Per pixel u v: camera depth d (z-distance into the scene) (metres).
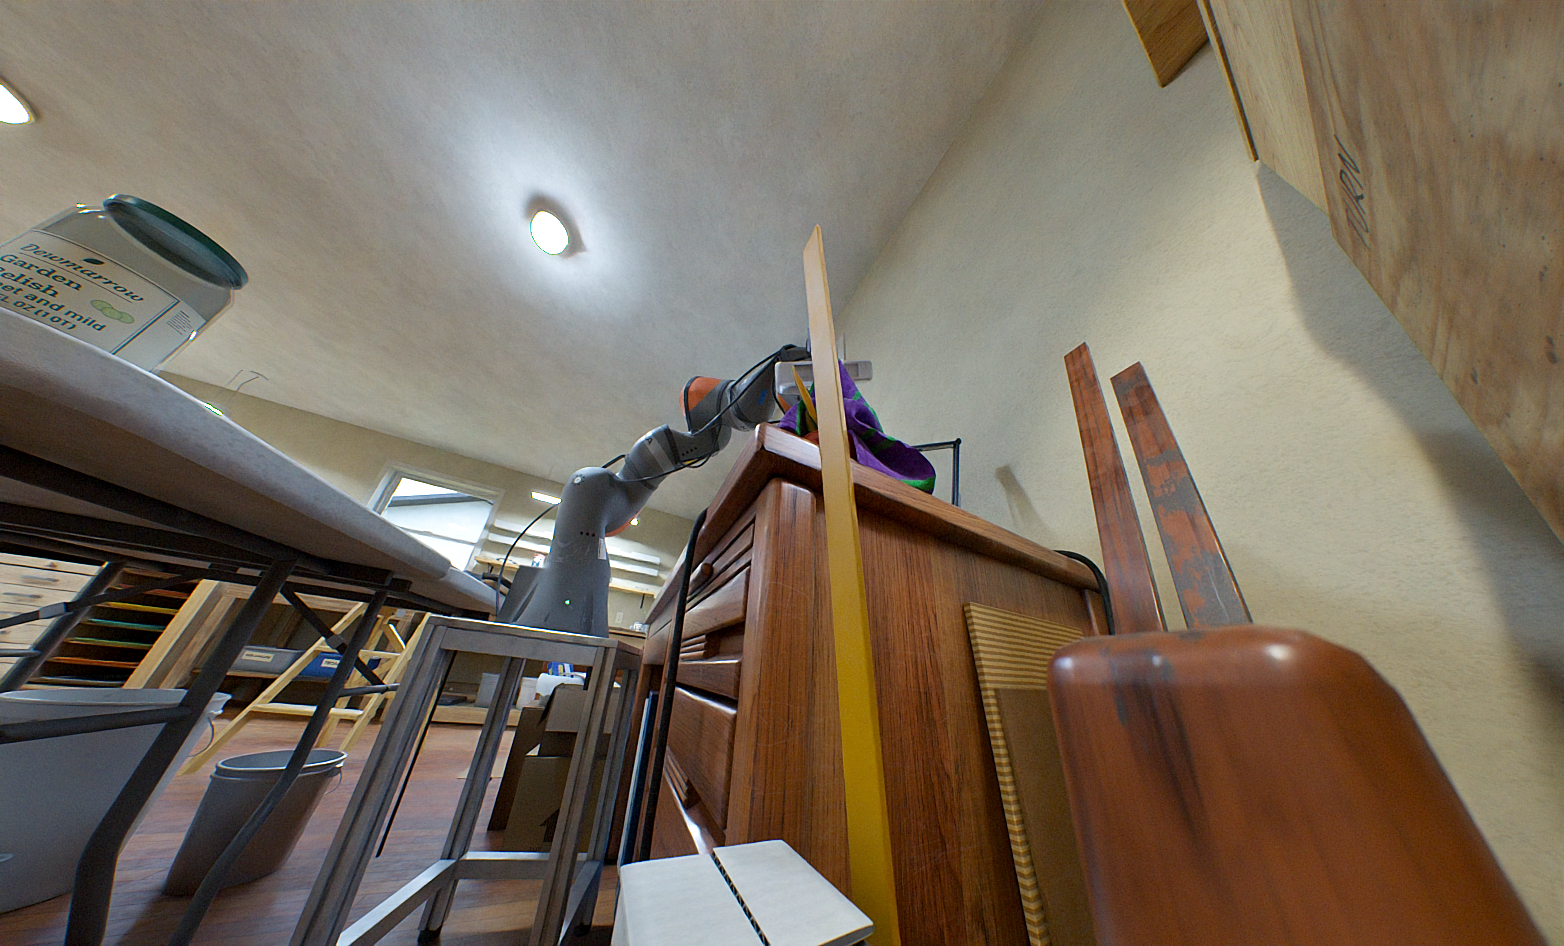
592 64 1.137
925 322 1.189
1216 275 0.499
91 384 0.212
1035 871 0.251
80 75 1.166
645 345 2.231
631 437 3.152
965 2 0.974
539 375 2.511
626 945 0.106
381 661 2.369
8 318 0.189
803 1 0.999
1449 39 0.156
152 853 0.758
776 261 1.718
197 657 1.955
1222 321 0.484
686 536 4.643
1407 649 0.307
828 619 0.270
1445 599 0.295
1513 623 0.265
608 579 0.880
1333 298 0.391
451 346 2.298
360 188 1.481
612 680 0.669
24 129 1.308
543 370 2.465
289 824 0.786
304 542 0.513
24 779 0.586
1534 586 0.261
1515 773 0.252
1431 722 0.288
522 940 0.684
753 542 0.288
